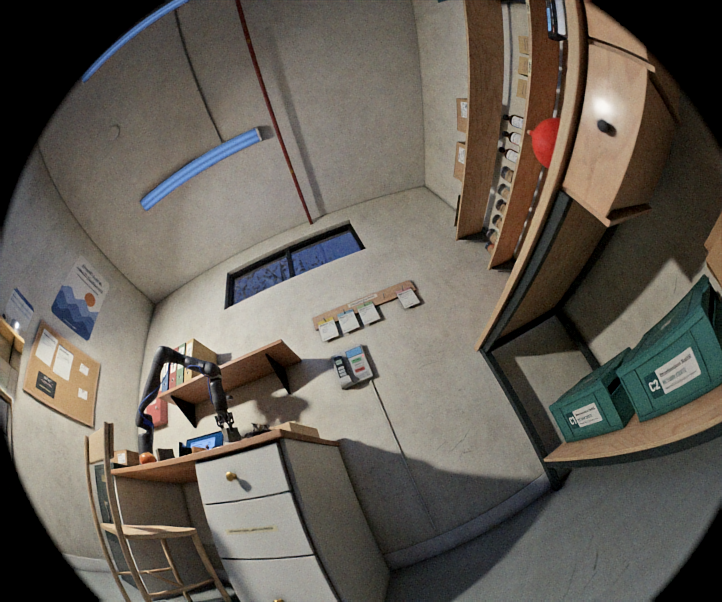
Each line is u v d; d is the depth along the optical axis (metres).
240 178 1.513
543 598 0.185
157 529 0.393
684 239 0.285
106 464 0.298
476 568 0.494
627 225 0.570
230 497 0.480
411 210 2.010
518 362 1.180
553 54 0.286
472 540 0.735
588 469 0.680
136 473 0.524
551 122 0.312
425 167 2.044
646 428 0.329
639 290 0.619
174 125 0.846
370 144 1.708
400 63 1.090
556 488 0.730
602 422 0.573
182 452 0.612
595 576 0.136
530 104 0.539
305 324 1.494
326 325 1.438
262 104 1.088
